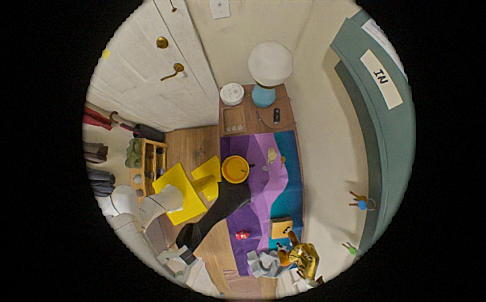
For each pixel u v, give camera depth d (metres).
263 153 0.450
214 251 0.828
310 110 0.386
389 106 0.056
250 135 0.473
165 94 0.591
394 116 0.050
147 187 0.838
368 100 0.093
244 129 0.458
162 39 0.225
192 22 0.209
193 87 0.594
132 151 0.665
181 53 0.337
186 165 1.183
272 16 0.233
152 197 0.287
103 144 0.354
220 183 0.372
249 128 0.482
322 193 0.303
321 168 0.327
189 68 0.438
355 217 0.129
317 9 0.148
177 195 0.432
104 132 0.403
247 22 0.259
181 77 0.482
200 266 0.619
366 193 0.122
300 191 0.400
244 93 0.535
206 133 1.301
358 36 0.065
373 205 0.080
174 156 1.210
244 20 0.250
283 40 0.340
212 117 1.108
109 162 0.429
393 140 0.054
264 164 0.437
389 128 0.060
